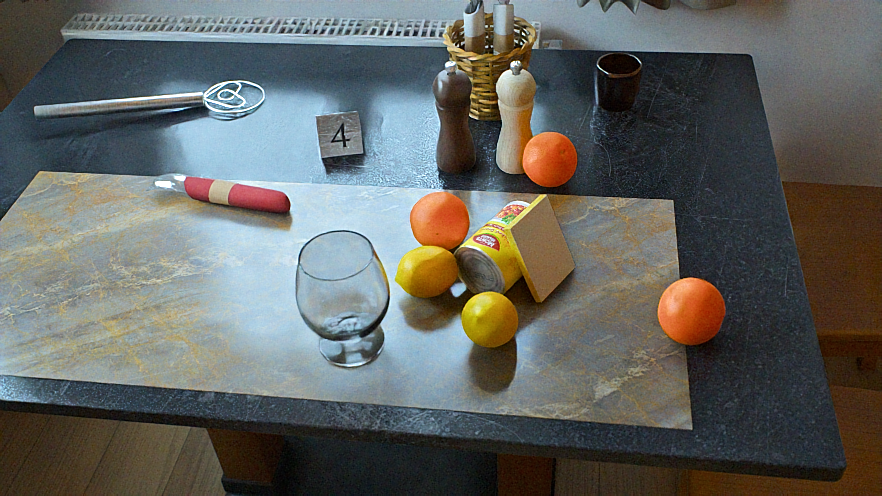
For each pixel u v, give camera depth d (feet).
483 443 2.938
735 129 4.174
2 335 3.404
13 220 3.937
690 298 3.040
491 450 2.958
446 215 3.473
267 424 3.038
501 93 3.752
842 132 5.677
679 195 3.829
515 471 5.044
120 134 4.416
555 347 3.212
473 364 3.172
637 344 3.202
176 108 4.538
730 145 4.081
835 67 5.380
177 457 5.905
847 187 5.319
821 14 5.167
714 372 3.091
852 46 5.274
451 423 2.986
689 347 3.183
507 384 3.096
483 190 3.927
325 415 3.039
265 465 5.378
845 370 6.160
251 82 4.727
